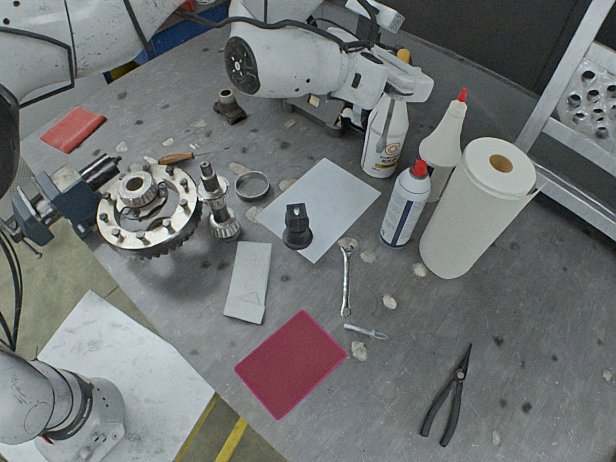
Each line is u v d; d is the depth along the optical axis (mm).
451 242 636
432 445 555
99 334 743
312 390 606
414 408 590
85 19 268
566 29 739
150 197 625
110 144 931
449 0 897
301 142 938
